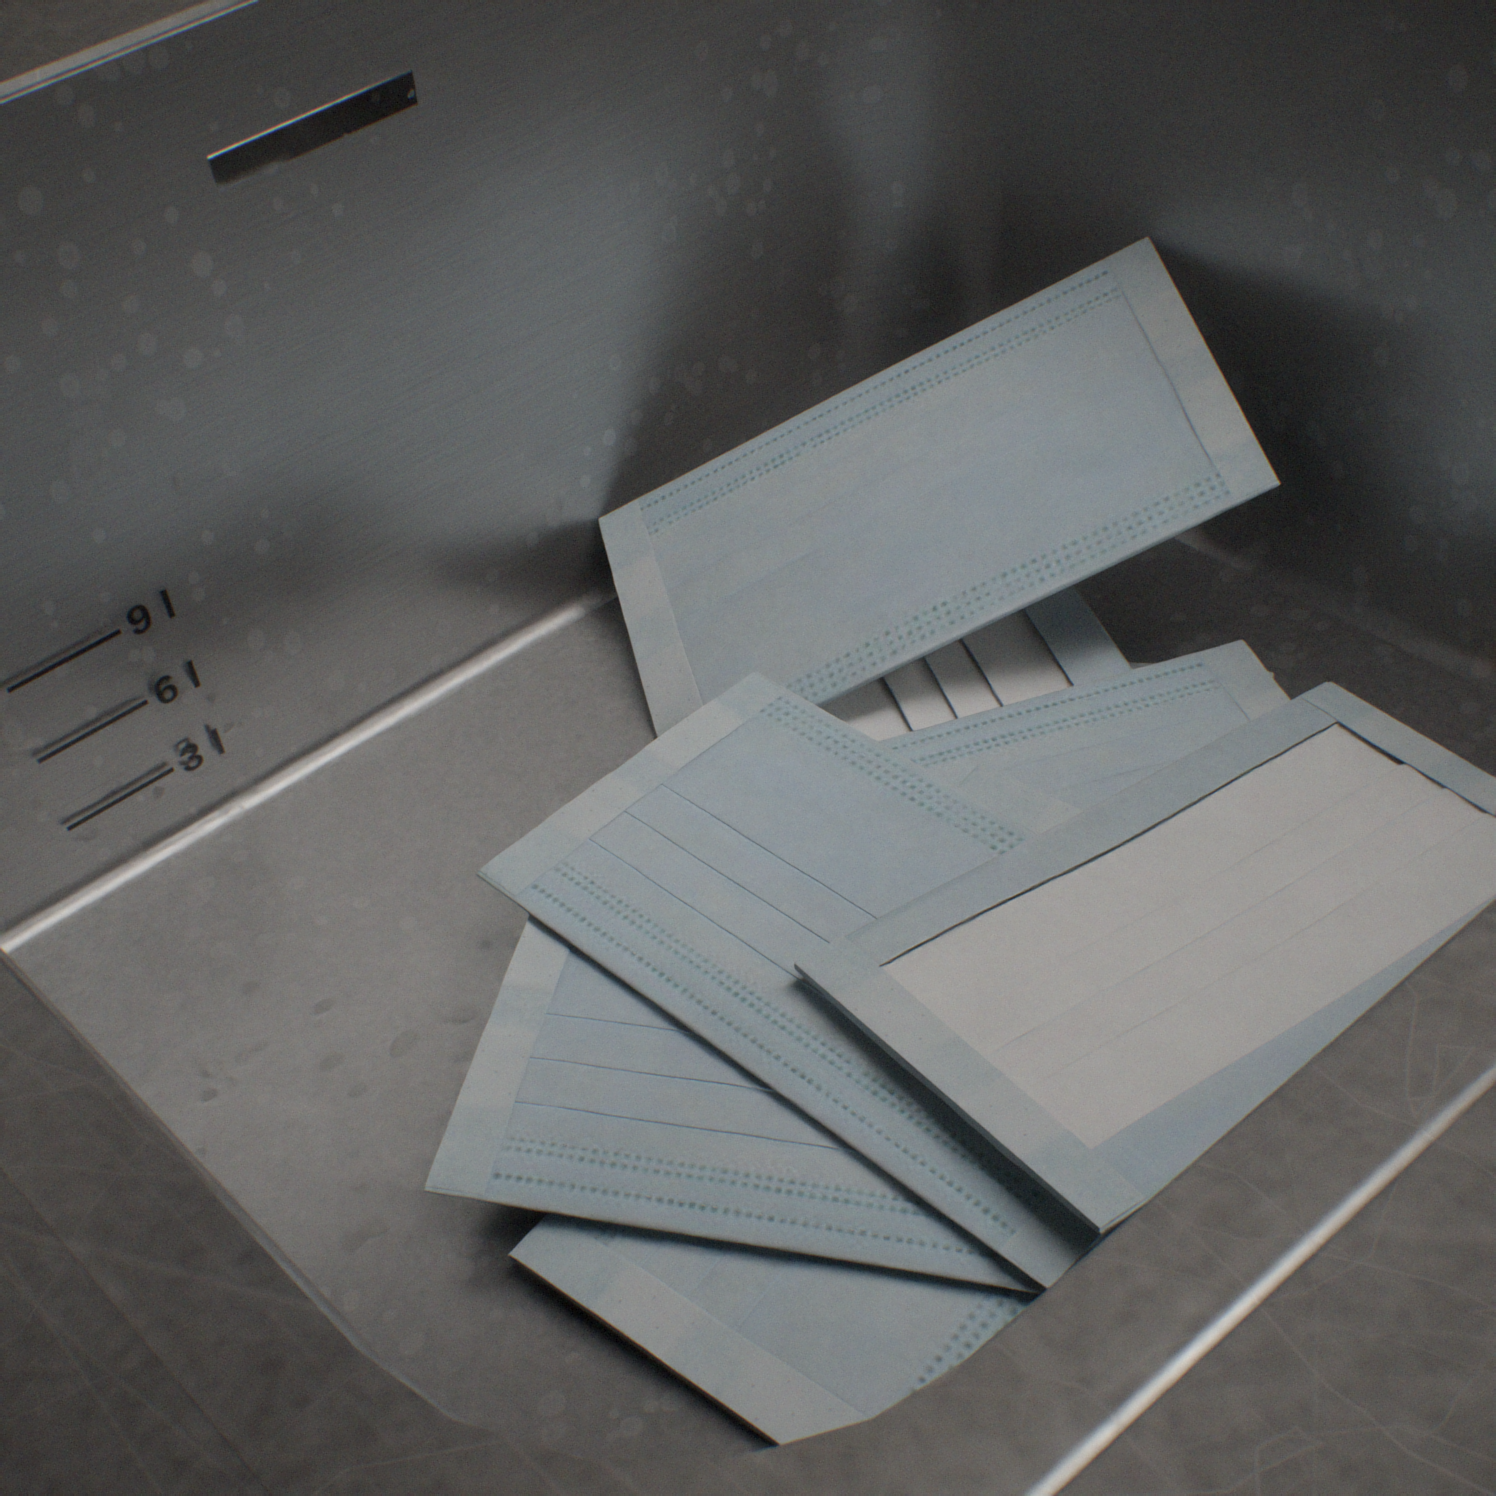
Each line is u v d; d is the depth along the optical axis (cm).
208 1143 51.3
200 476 55.2
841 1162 46.8
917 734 57.5
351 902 56.9
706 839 53.3
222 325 53.8
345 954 55.5
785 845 52.9
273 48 51.5
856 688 57.9
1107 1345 21.4
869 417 61.8
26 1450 21.9
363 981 54.7
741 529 61.9
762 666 59.4
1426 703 58.3
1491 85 50.4
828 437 62.1
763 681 57.5
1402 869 51.2
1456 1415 20.5
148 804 58.4
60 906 57.6
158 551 55.3
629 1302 45.7
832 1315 45.1
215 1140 51.3
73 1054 25.7
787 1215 46.1
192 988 55.2
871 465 60.9
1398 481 58.2
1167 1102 45.5
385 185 55.1
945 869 52.0
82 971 56.0
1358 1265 21.9
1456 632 59.1
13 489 51.9
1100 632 60.1
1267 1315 21.6
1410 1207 22.3
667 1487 20.7
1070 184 62.1
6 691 54.1
